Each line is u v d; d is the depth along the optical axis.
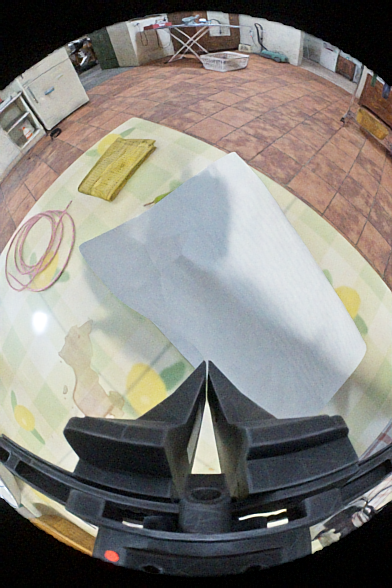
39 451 0.178
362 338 0.172
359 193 1.045
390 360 0.175
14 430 0.185
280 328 0.155
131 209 0.227
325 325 0.156
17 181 1.309
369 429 0.160
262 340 0.153
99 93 1.528
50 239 0.225
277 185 0.222
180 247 0.150
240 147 1.144
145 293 0.129
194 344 0.114
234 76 1.410
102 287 0.213
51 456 0.177
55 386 0.196
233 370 0.141
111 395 0.192
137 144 0.239
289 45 1.117
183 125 1.219
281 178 1.084
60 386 0.196
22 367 0.203
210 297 0.152
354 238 0.993
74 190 0.243
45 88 0.820
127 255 0.135
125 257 0.134
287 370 0.153
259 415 0.066
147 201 0.228
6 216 1.227
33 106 0.923
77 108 1.489
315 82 1.432
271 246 0.148
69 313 0.210
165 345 0.198
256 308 0.154
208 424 0.182
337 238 0.206
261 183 0.144
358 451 0.155
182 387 0.089
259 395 0.140
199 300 0.151
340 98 1.344
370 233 0.991
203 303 0.151
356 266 0.199
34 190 1.233
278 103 1.258
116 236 0.135
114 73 1.711
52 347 0.205
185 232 0.150
